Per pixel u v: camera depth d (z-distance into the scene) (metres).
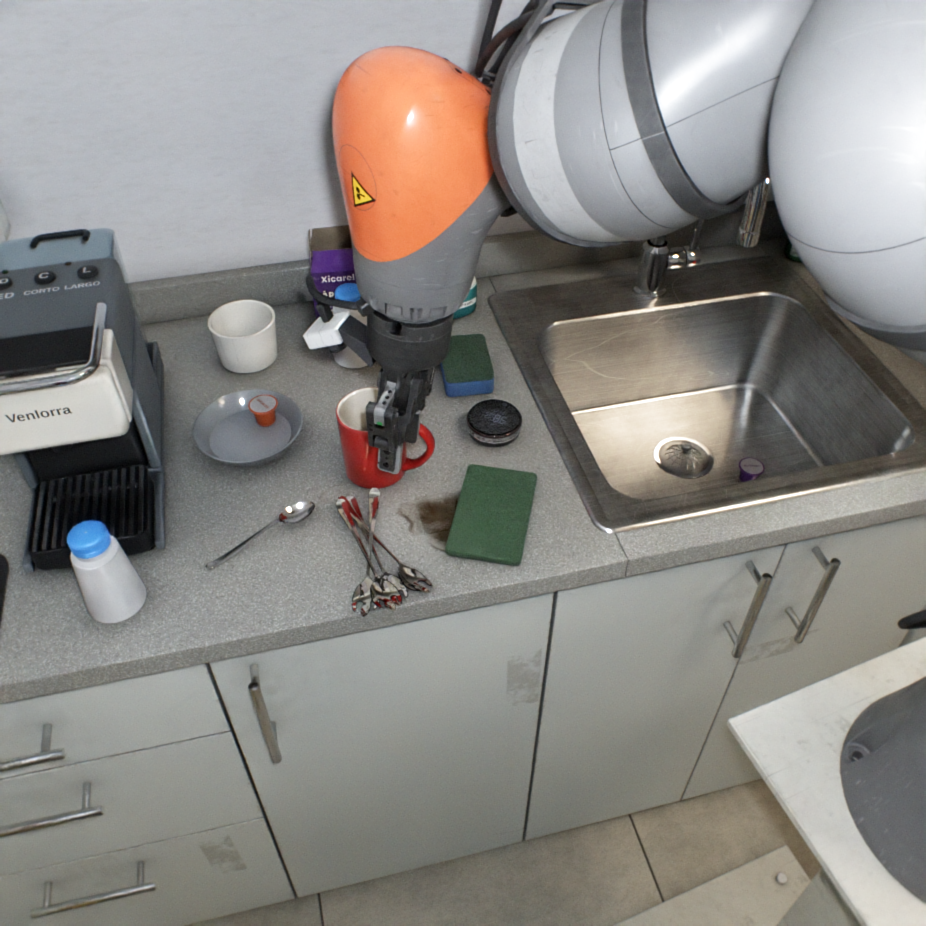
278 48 1.080
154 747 1.033
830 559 1.119
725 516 1.006
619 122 0.445
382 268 0.679
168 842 1.205
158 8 1.015
